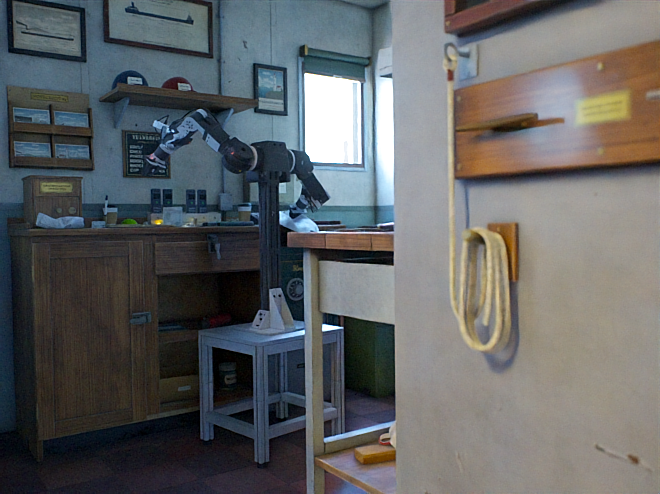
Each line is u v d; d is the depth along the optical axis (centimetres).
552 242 101.6
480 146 108.7
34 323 241.7
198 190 319.2
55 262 245.2
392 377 332.9
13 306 277.9
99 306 255.3
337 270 177.4
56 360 246.2
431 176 123.3
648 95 81.0
